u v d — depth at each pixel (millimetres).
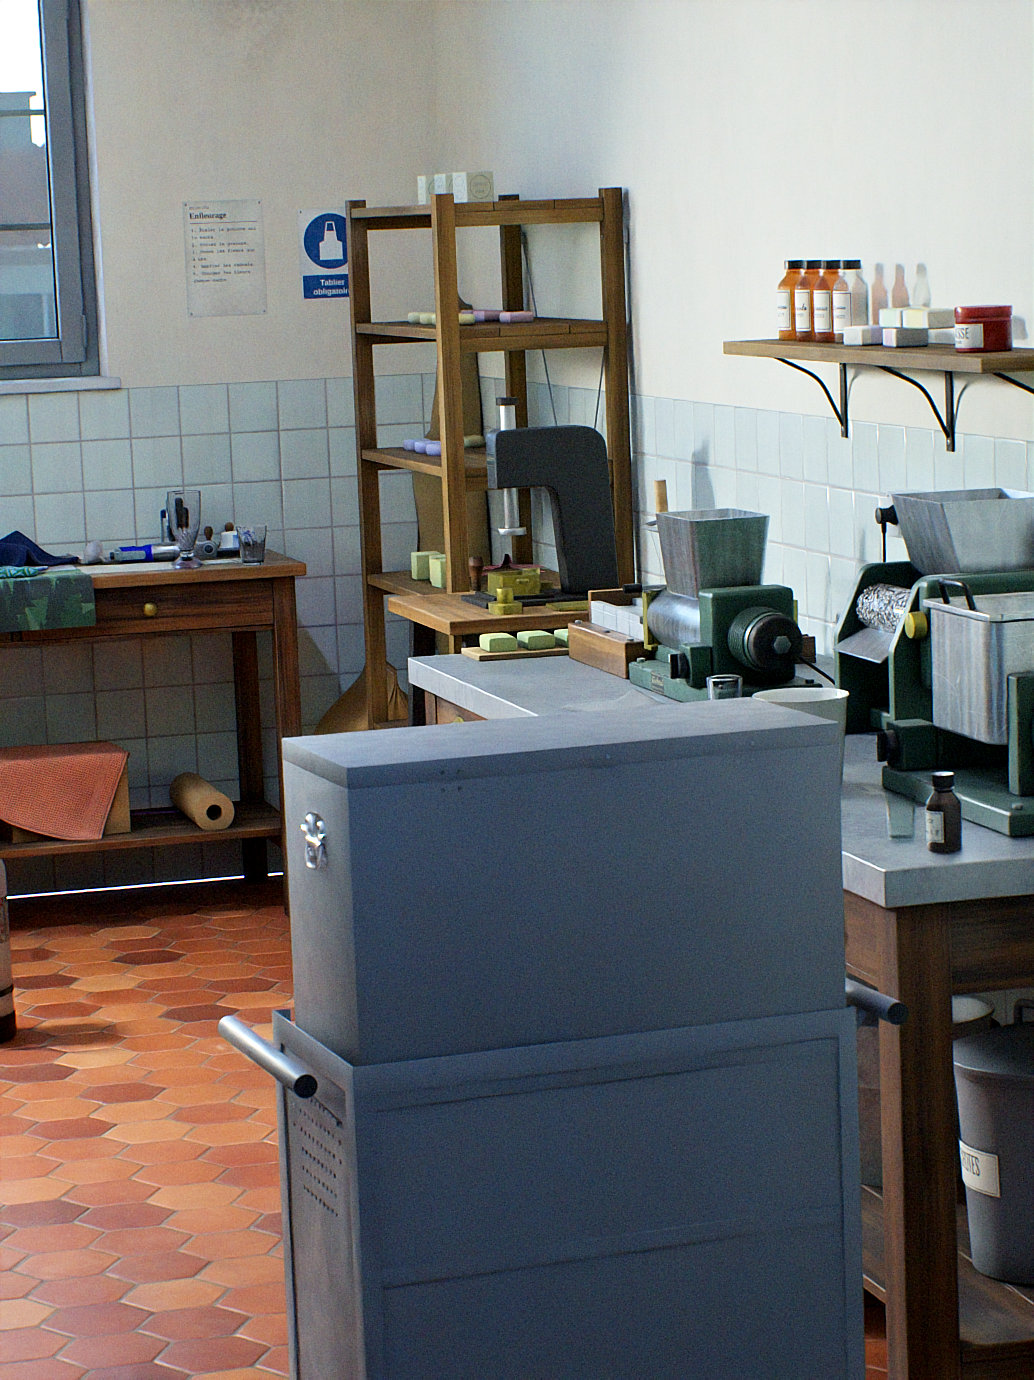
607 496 7258
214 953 8248
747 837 4042
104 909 8844
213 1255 5807
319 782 3972
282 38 8984
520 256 8387
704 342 7177
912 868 4438
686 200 7222
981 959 4515
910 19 6001
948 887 4454
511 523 7230
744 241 6897
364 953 3898
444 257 7498
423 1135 3946
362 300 8295
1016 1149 4784
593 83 7782
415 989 3924
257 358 9066
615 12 7590
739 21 6833
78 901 8965
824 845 4076
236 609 8512
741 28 6825
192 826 8722
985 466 5831
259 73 8979
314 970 4056
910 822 4763
